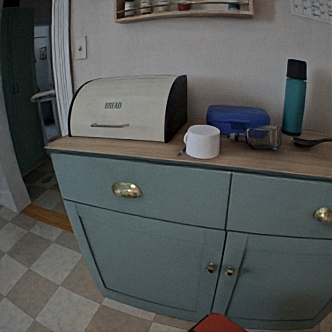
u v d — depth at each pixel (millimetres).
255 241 605
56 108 3591
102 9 819
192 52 822
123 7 784
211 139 535
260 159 548
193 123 840
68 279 1173
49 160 2778
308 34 647
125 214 699
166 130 641
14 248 1342
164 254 742
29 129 2382
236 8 650
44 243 1433
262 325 807
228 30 742
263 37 715
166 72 888
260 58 756
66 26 873
